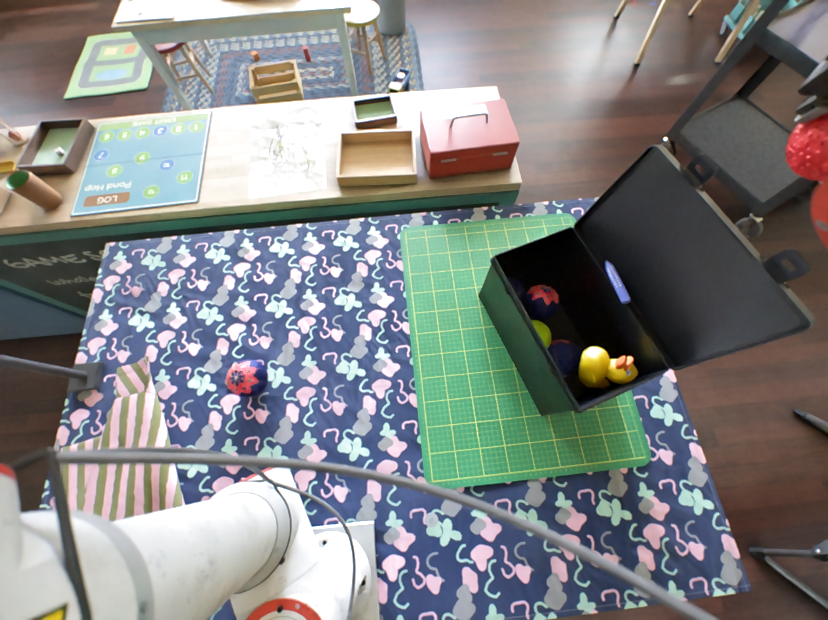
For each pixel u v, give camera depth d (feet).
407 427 2.099
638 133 6.474
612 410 2.107
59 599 0.354
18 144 3.109
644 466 1.999
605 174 6.125
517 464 2.006
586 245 1.935
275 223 3.068
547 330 2.056
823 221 0.407
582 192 5.987
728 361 4.874
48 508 1.962
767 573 3.956
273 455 2.052
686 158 6.239
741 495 4.258
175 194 2.875
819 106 0.786
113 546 0.465
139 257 2.566
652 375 1.683
